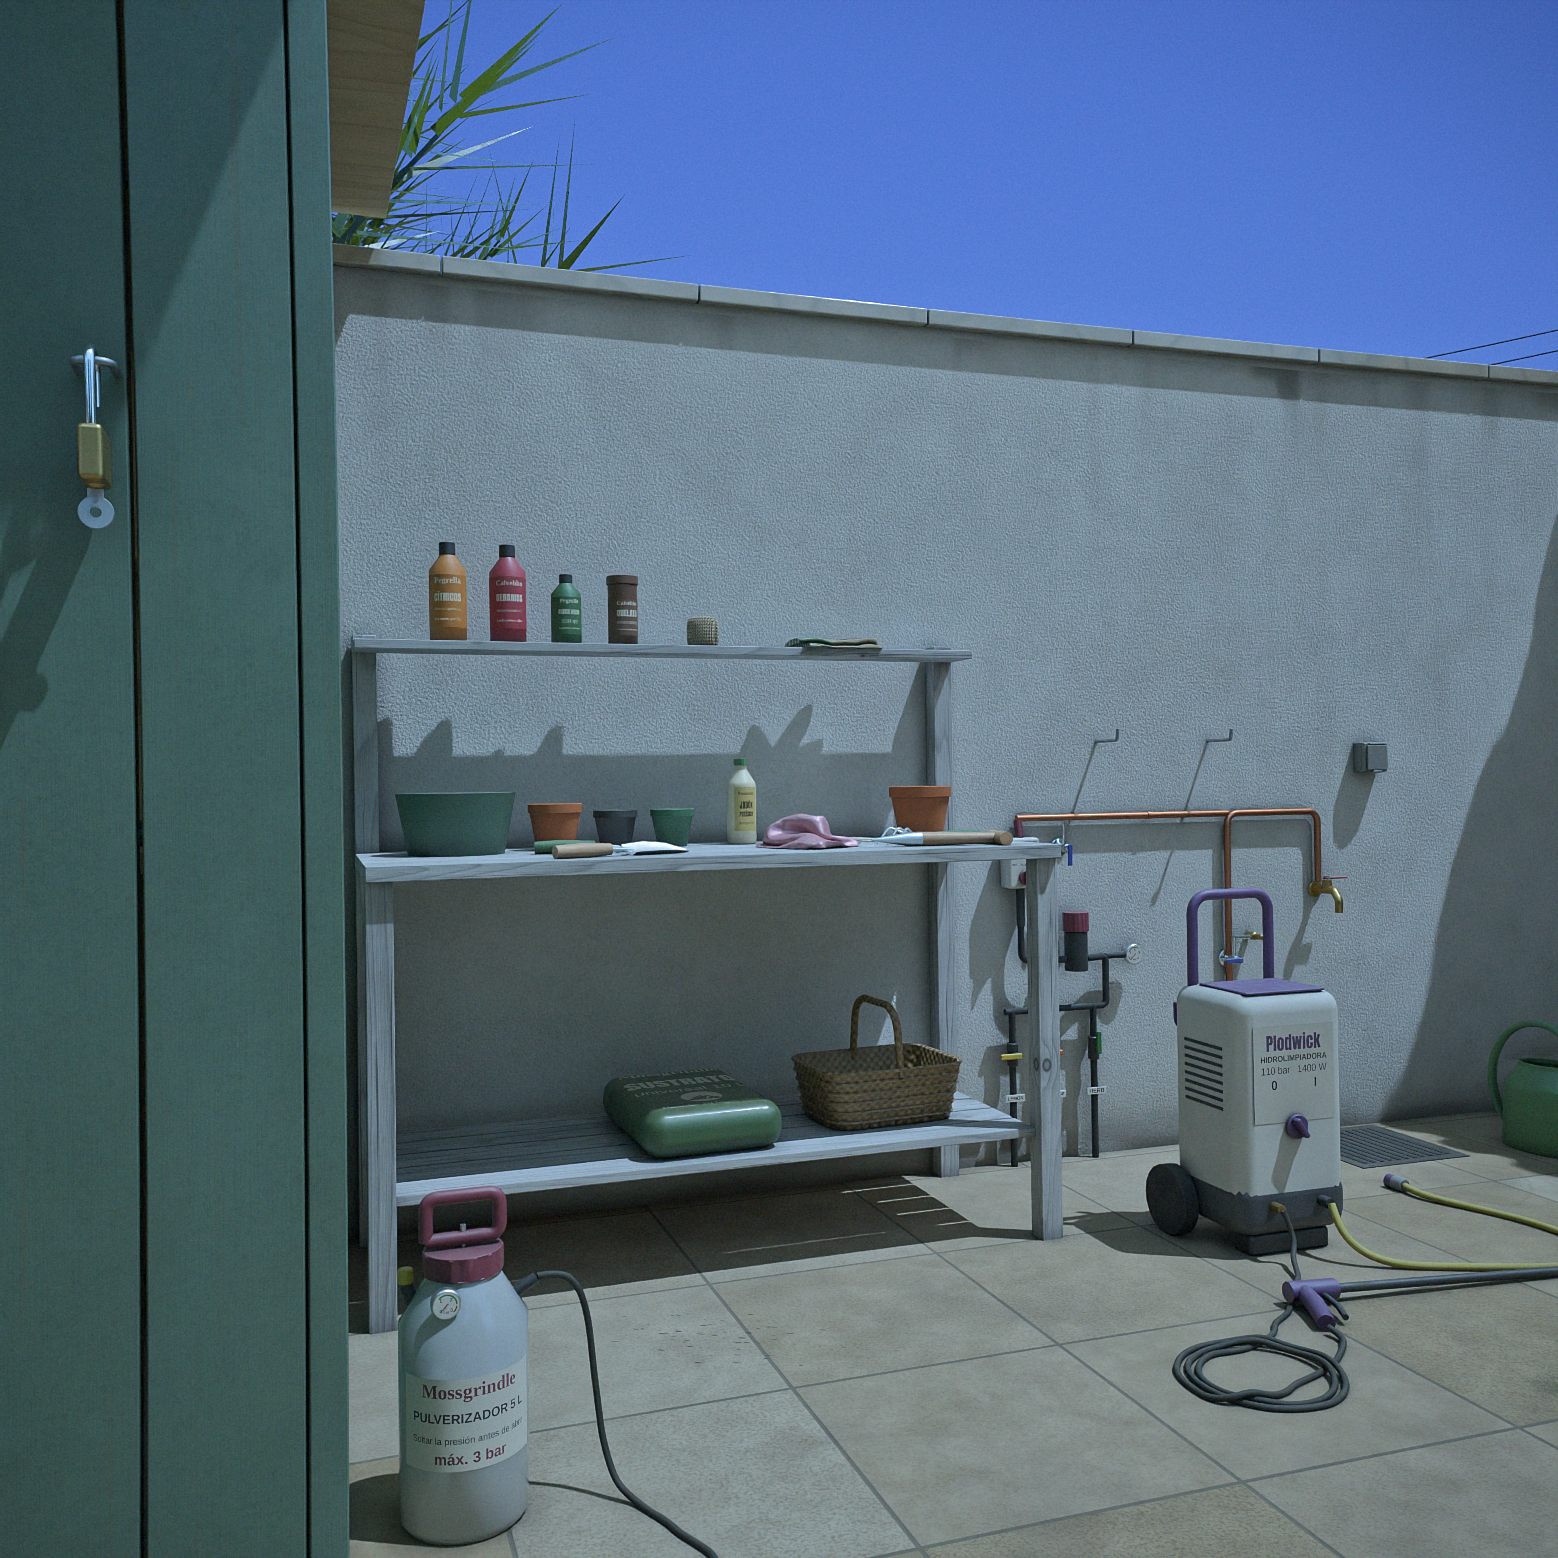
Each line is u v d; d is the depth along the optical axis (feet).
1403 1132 12.678
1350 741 12.955
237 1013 3.302
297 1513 3.345
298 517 3.362
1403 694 13.154
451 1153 9.423
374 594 10.116
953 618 11.633
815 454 11.235
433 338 10.260
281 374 3.339
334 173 9.119
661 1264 9.434
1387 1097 13.076
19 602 3.157
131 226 3.237
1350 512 12.960
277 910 3.331
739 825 10.429
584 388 10.623
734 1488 6.458
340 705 3.389
